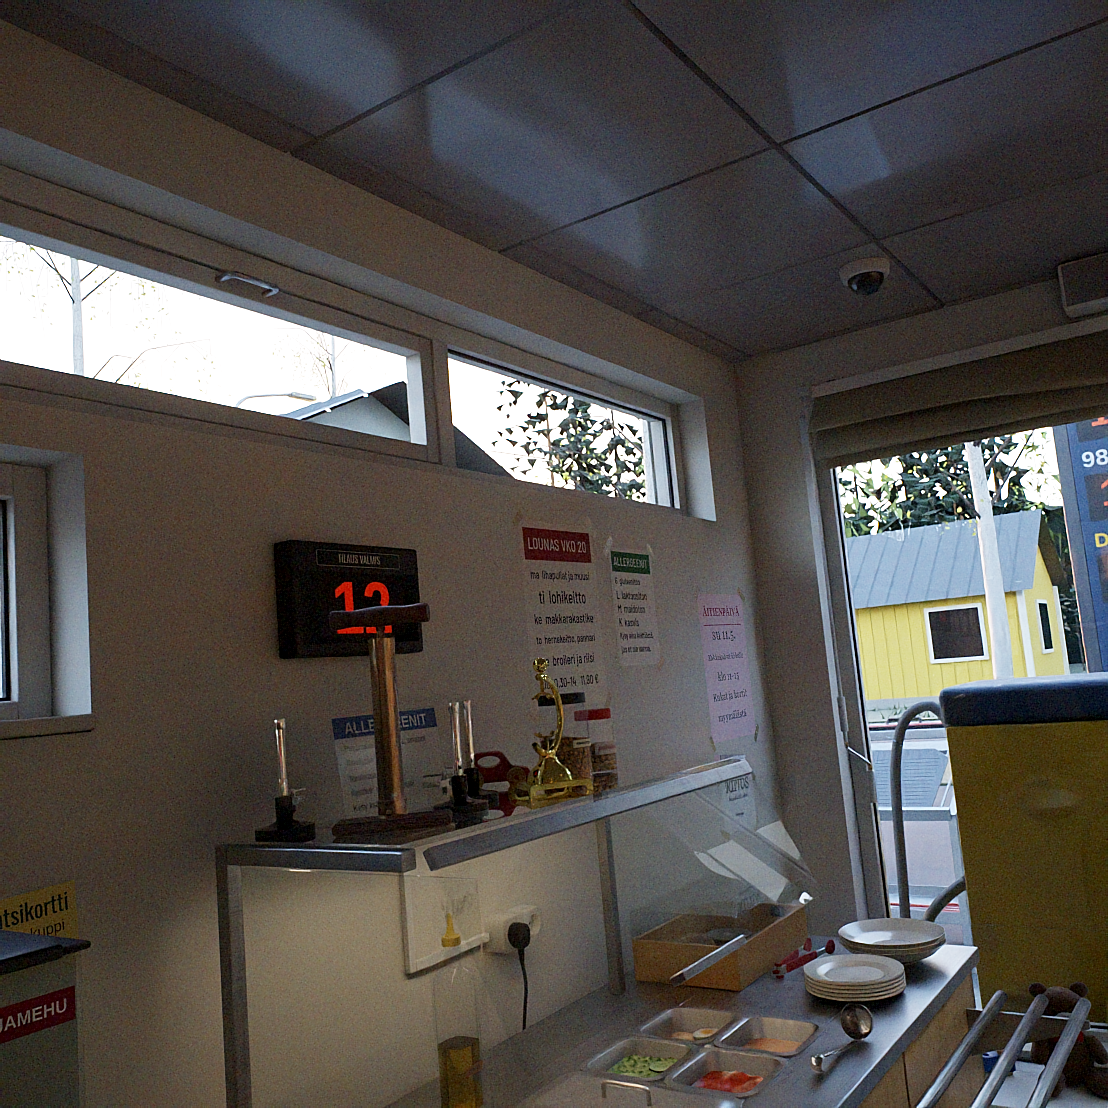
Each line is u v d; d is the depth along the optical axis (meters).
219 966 1.490
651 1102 1.542
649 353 2.877
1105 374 2.621
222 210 1.691
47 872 1.306
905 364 2.984
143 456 1.504
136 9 1.421
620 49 1.609
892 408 2.920
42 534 1.456
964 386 2.831
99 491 1.439
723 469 3.177
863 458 3.025
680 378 3.018
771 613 3.233
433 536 2.011
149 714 1.454
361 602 1.759
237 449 1.647
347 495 1.834
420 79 1.642
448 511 2.059
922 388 2.914
